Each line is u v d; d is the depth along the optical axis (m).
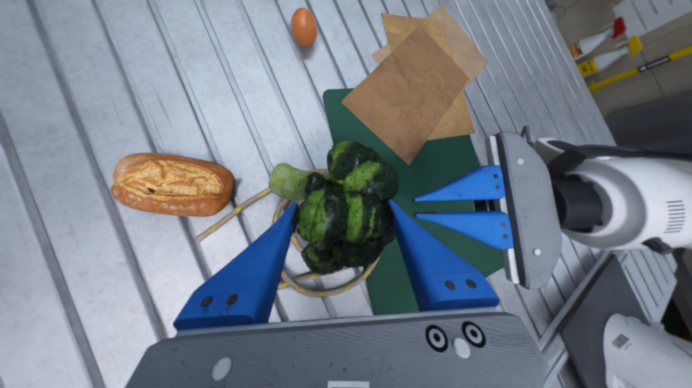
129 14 0.261
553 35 0.646
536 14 0.632
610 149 0.187
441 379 0.061
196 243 0.249
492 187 0.182
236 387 0.059
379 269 0.307
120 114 0.239
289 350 0.067
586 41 1.039
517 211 0.175
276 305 0.262
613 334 0.392
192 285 0.231
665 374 0.333
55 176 0.211
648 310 0.532
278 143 0.294
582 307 0.394
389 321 0.076
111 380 0.198
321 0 0.367
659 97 1.015
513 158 0.183
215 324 0.081
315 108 0.323
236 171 0.268
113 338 0.203
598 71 1.095
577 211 0.164
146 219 0.229
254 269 0.097
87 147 0.228
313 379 0.061
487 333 0.072
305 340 0.069
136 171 0.198
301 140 0.318
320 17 0.359
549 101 0.562
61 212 0.208
